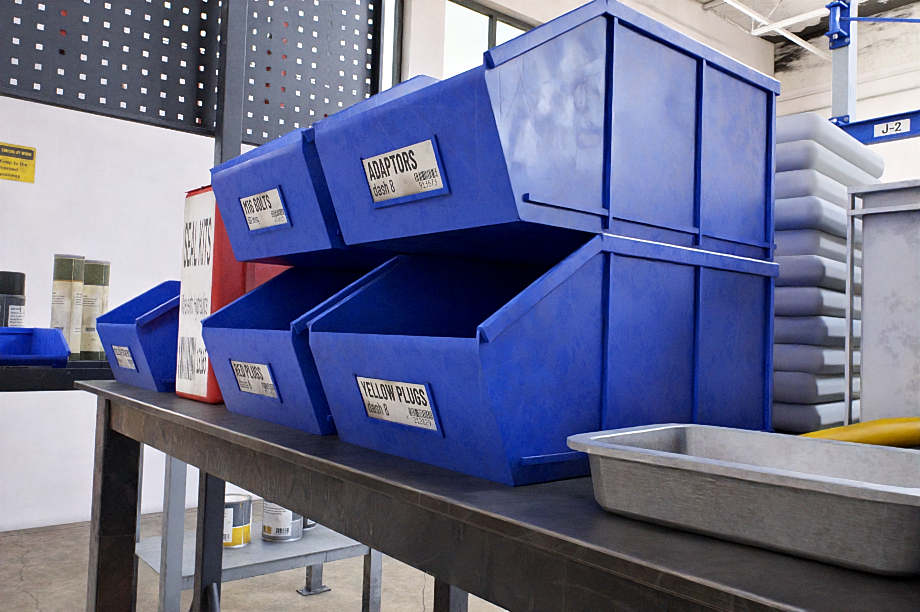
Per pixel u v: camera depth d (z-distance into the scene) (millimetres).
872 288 607
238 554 2344
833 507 276
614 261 466
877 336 602
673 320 506
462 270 632
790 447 391
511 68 409
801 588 254
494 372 399
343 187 536
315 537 2564
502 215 422
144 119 1468
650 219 485
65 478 3709
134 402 801
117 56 1456
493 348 399
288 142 768
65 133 3722
